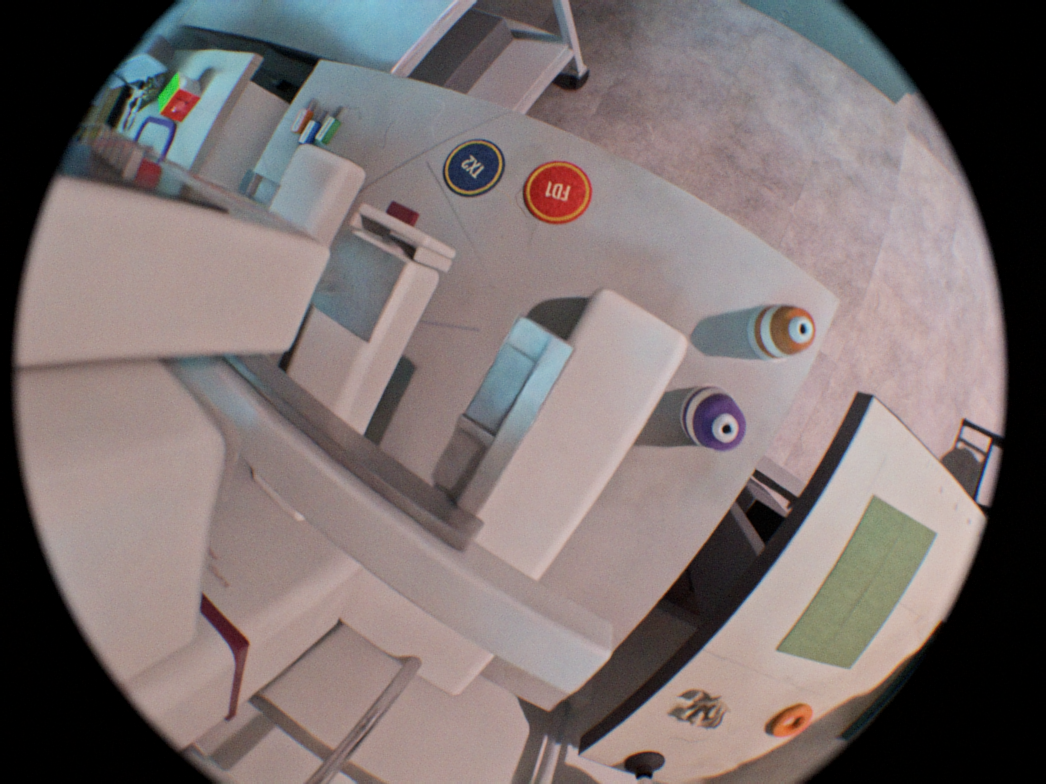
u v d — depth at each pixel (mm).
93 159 112
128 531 116
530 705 580
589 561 477
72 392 107
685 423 421
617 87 1082
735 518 615
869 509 340
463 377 498
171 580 151
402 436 521
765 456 1003
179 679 166
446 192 491
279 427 296
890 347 936
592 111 1106
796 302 407
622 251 450
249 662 243
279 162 549
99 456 101
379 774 347
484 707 539
